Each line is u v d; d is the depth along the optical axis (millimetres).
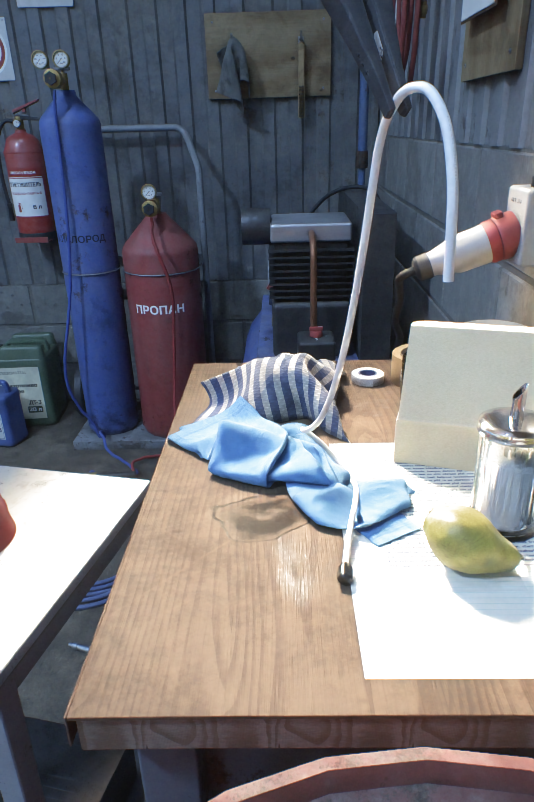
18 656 659
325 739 469
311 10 2454
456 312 1480
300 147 2668
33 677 1575
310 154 2686
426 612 544
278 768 578
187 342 2522
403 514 679
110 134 2660
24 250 2865
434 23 1674
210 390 957
